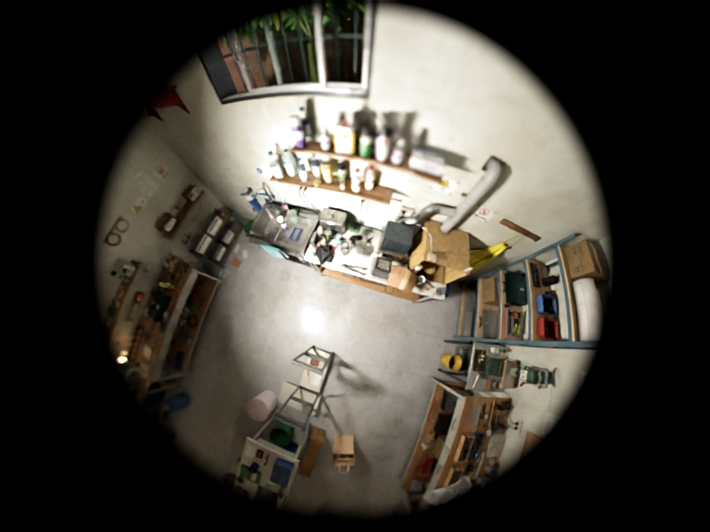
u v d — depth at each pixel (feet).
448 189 3.358
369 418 5.465
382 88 1.917
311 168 4.083
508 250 4.295
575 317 2.036
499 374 3.666
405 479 3.791
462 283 7.547
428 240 4.210
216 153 4.087
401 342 6.784
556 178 1.833
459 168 2.775
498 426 2.981
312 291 7.592
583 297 1.923
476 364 4.321
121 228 3.115
